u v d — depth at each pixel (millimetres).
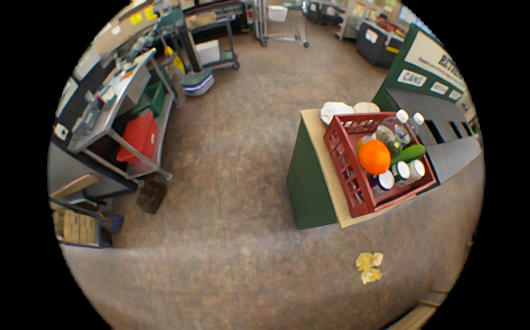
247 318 905
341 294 947
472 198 1051
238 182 1365
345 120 435
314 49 2377
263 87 1855
